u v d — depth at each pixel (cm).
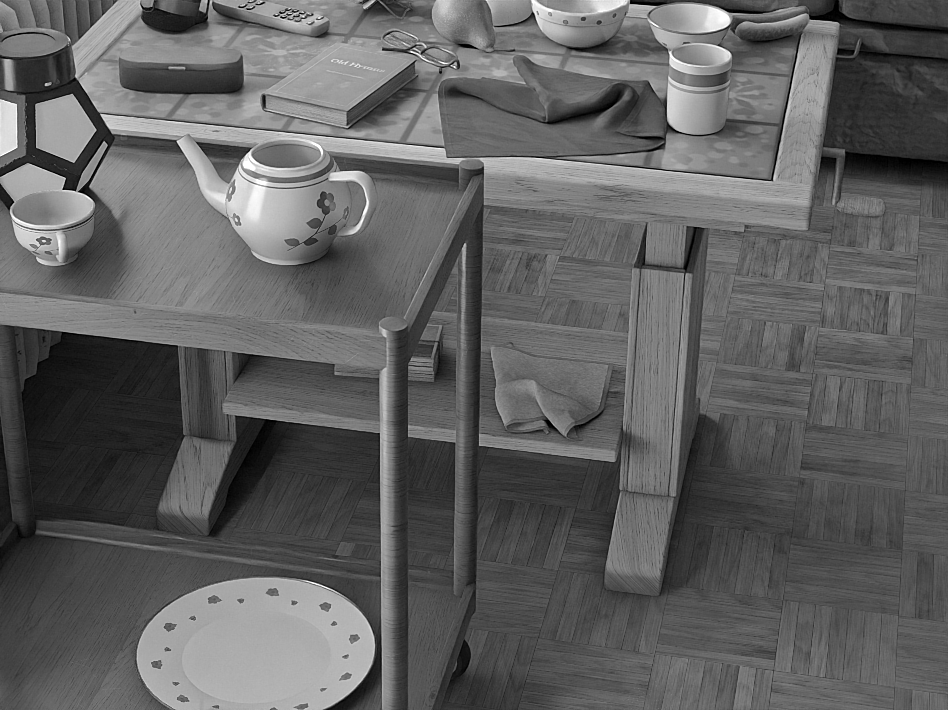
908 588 300.1
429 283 222.0
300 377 312.6
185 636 266.6
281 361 316.6
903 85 400.9
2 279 225.9
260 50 296.0
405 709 236.8
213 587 274.0
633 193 260.8
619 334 325.3
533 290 374.9
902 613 295.0
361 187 246.8
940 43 393.9
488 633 289.6
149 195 244.1
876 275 381.9
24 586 276.2
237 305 221.8
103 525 284.6
